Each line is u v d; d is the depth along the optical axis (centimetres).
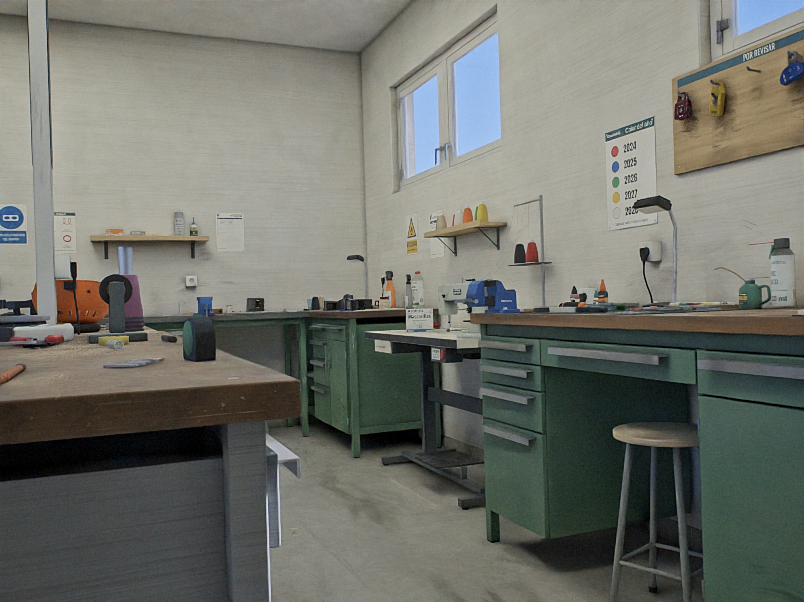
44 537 71.4
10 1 473.8
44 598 71.4
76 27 511.0
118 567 74.0
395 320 529.1
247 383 73.3
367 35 553.5
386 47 539.0
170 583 75.9
